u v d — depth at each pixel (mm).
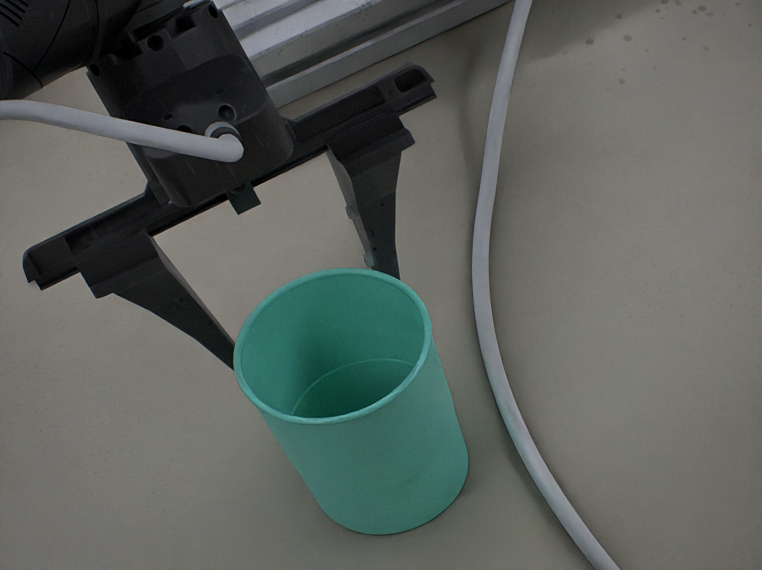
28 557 913
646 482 869
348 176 830
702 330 909
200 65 777
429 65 1039
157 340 971
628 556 850
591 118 996
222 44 821
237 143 698
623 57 1015
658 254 939
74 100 1079
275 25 1022
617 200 962
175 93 768
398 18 1041
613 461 879
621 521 861
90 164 1049
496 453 894
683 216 949
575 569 852
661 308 921
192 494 915
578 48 1025
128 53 819
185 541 901
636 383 900
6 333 993
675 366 901
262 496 906
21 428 957
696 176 961
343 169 835
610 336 917
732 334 904
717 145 969
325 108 845
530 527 868
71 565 906
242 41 1020
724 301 916
